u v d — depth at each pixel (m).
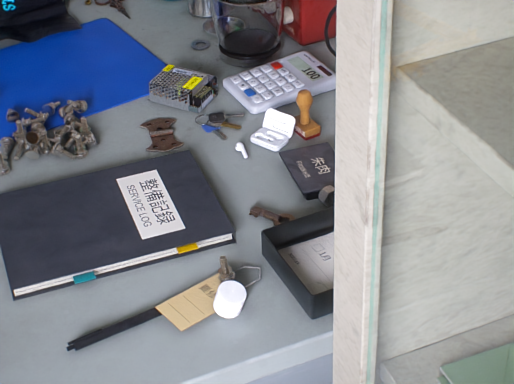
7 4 1.554
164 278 1.074
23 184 1.232
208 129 1.318
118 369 0.964
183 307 1.019
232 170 1.240
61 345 0.995
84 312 1.034
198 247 1.111
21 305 1.047
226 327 1.007
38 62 1.492
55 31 1.559
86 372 0.963
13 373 0.965
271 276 1.070
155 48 1.521
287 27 1.524
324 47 1.503
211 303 1.028
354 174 0.737
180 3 1.652
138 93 1.404
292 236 1.106
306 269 1.068
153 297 1.049
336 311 0.856
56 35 1.565
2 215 1.151
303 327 1.003
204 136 1.308
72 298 1.053
